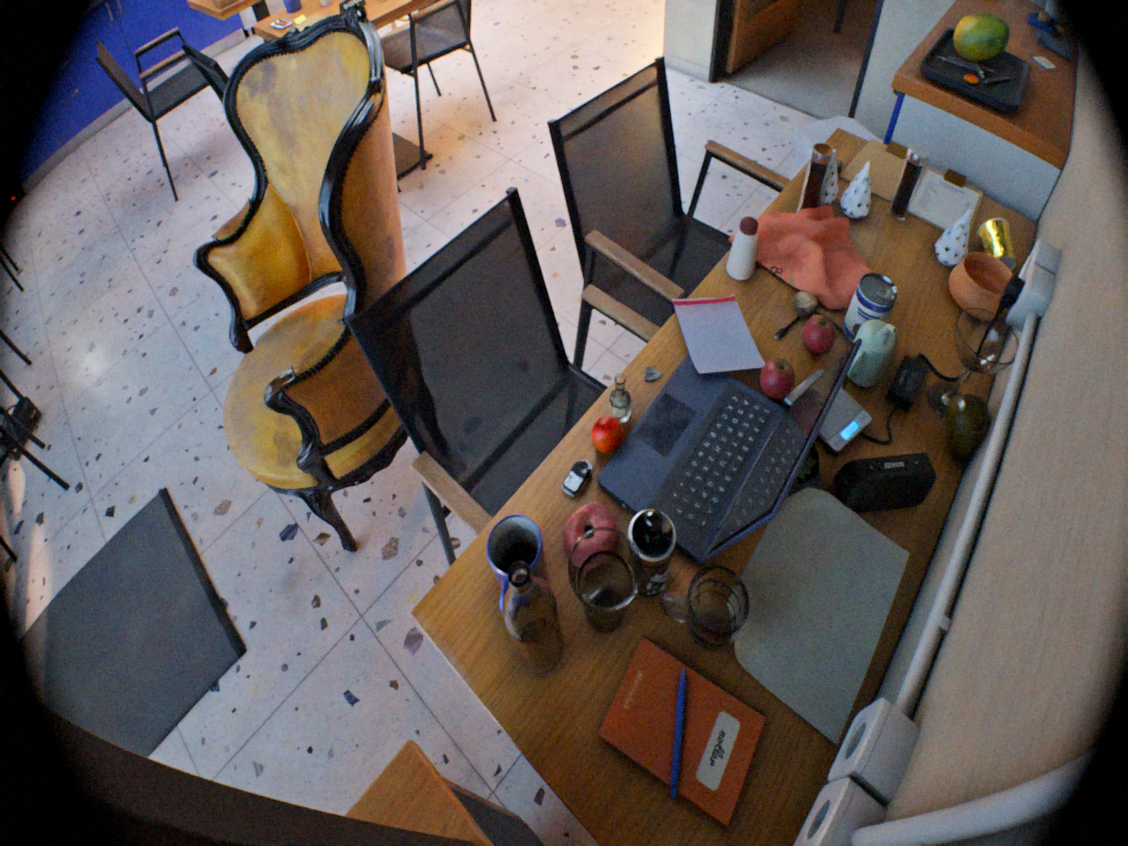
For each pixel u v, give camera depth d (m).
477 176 2.781
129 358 2.224
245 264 1.445
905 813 0.408
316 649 1.504
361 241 1.063
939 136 1.339
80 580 1.632
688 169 2.706
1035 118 1.210
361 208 1.025
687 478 0.868
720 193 2.580
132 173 3.213
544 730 0.695
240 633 1.535
